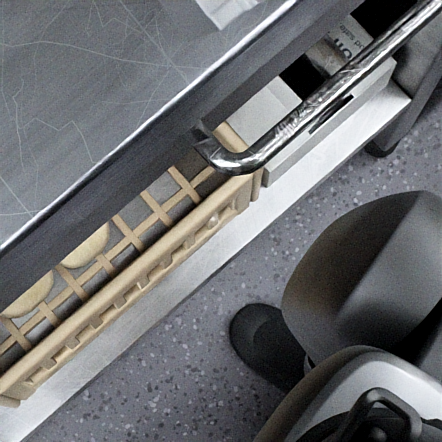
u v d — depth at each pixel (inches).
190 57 14.77
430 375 19.10
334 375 19.09
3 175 14.64
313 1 15.32
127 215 41.05
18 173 14.63
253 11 14.83
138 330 40.14
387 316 21.70
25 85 14.87
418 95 41.12
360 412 16.44
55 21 15.03
